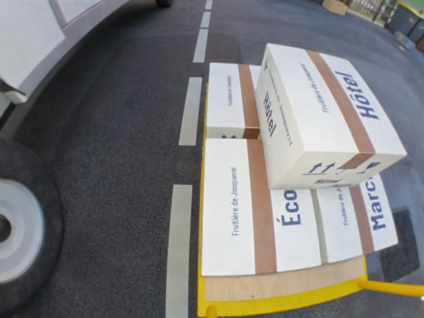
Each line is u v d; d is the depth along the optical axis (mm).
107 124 973
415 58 2612
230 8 2184
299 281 433
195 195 794
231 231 342
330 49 1719
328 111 277
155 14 1990
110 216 713
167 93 1119
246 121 486
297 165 276
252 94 545
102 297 531
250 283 432
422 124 1234
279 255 319
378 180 414
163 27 1714
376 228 344
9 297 259
